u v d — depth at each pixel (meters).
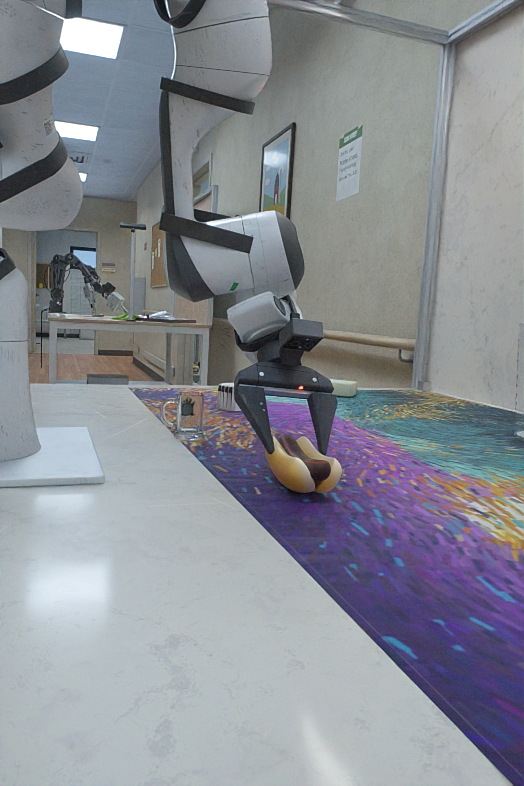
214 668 0.347
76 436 0.875
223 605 0.421
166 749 0.281
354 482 0.750
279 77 3.468
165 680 0.333
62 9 0.651
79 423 1.023
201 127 0.704
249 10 0.645
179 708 0.311
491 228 1.551
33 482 0.662
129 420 1.074
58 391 1.370
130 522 0.572
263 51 0.672
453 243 1.695
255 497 0.668
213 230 0.753
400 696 0.331
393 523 0.608
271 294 0.765
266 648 0.371
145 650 0.361
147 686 0.327
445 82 1.693
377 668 0.356
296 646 0.375
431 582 0.475
